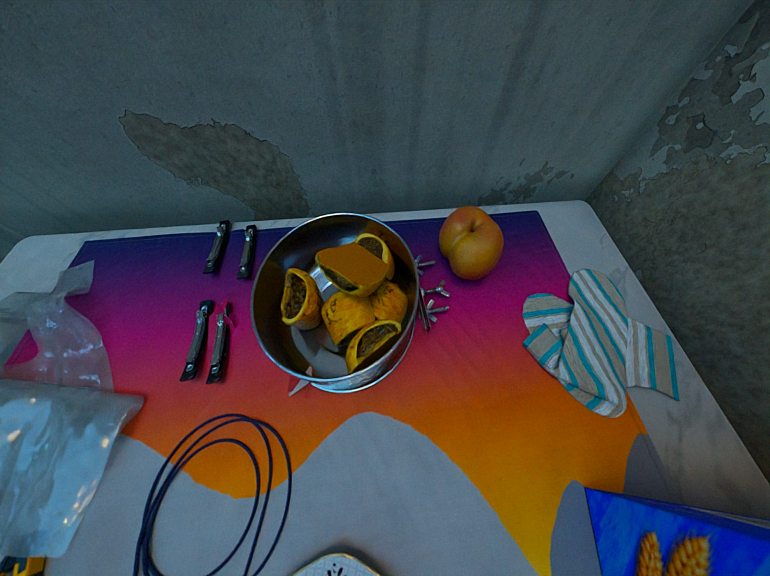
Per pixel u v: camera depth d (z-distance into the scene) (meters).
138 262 0.334
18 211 0.351
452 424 0.252
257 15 0.219
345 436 0.244
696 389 0.276
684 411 0.264
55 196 0.339
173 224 0.402
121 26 0.215
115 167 0.315
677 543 0.153
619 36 0.261
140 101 0.261
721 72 0.275
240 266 0.320
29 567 0.189
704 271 0.301
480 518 0.218
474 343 0.293
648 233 0.360
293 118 0.291
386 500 0.222
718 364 0.294
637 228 0.375
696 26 0.262
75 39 0.219
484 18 0.238
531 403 0.263
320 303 0.284
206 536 0.207
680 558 0.151
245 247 0.337
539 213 0.400
